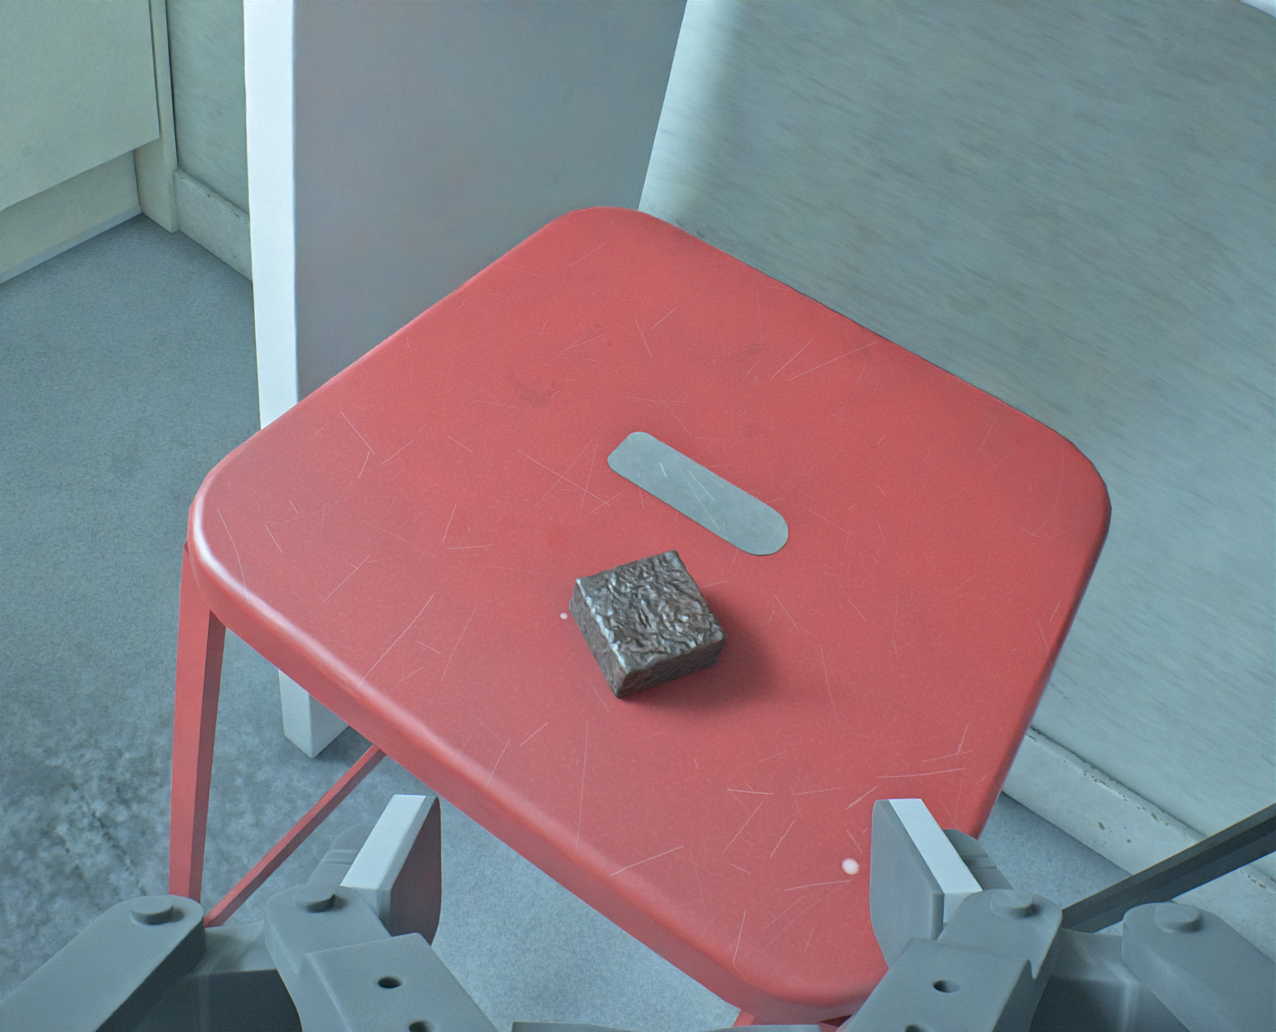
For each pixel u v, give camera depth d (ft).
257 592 1.131
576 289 1.572
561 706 1.094
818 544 1.301
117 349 4.203
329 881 0.480
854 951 0.952
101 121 4.118
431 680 1.092
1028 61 2.341
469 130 2.157
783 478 1.370
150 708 3.174
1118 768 3.132
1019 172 2.476
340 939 0.395
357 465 1.277
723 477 1.356
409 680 1.088
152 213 4.768
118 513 3.659
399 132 1.974
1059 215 2.466
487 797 1.027
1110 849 3.242
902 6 2.452
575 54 2.337
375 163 1.963
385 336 2.296
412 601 1.156
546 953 2.853
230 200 4.484
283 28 1.636
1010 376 2.743
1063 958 0.402
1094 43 2.237
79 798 2.933
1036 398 2.727
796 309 1.619
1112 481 2.705
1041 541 1.359
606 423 1.391
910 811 0.532
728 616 1.206
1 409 3.889
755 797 1.053
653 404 1.429
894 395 1.516
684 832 1.015
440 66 1.971
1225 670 2.754
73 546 3.531
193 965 0.395
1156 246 2.362
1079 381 2.633
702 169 3.007
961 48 2.418
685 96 2.924
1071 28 2.251
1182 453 2.553
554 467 1.324
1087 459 1.488
